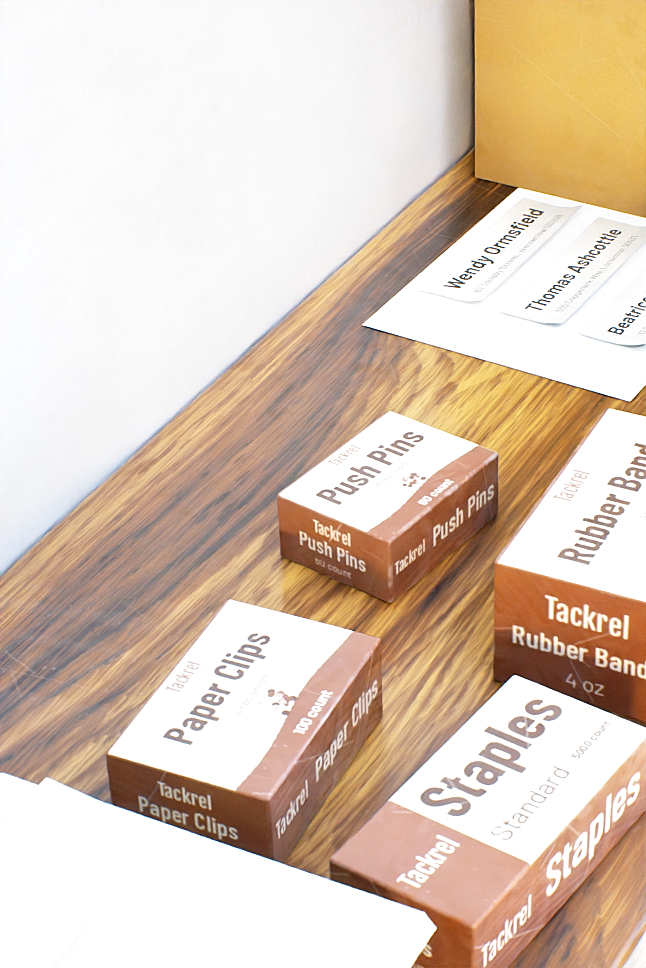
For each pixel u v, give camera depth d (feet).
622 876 2.076
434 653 2.346
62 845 1.800
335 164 2.931
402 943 1.723
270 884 1.779
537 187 3.136
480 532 2.512
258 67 2.699
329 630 2.224
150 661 2.351
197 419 2.713
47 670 2.345
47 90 2.340
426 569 2.447
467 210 3.107
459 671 2.321
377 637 2.215
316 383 2.767
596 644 2.220
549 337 2.831
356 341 2.842
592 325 2.846
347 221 3.002
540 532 2.258
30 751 2.244
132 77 2.471
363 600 2.421
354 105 2.934
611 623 2.197
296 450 2.653
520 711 2.117
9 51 2.265
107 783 2.203
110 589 2.452
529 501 2.555
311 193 2.896
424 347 2.825
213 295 2.748
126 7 2.424
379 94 2.987
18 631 2.398
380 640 2.214
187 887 1.780
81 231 2.464
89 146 2.434
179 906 1.763
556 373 2.764
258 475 2.615
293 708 2.132
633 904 2.046
